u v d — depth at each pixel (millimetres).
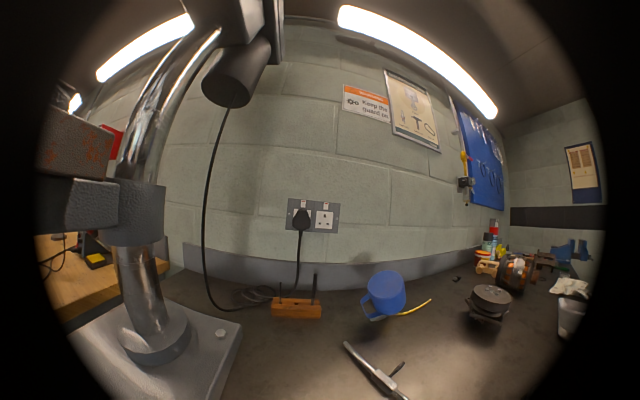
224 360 91
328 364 139
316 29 465
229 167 382
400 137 481
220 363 83
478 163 557
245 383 80
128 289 51
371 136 459
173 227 336
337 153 435
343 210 429
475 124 600
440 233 497
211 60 371
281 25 208
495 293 131
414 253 467
